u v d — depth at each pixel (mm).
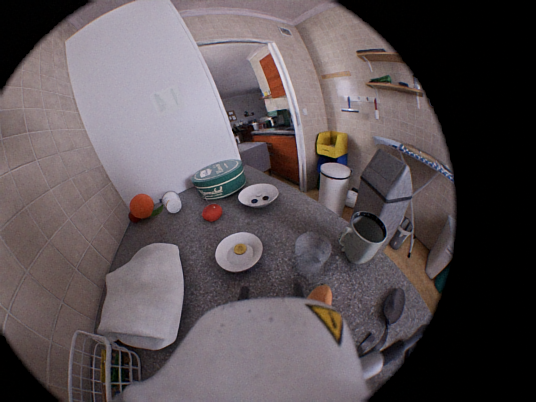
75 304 153
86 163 355
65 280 160
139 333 114
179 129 481
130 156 483
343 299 102
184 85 387
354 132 845
